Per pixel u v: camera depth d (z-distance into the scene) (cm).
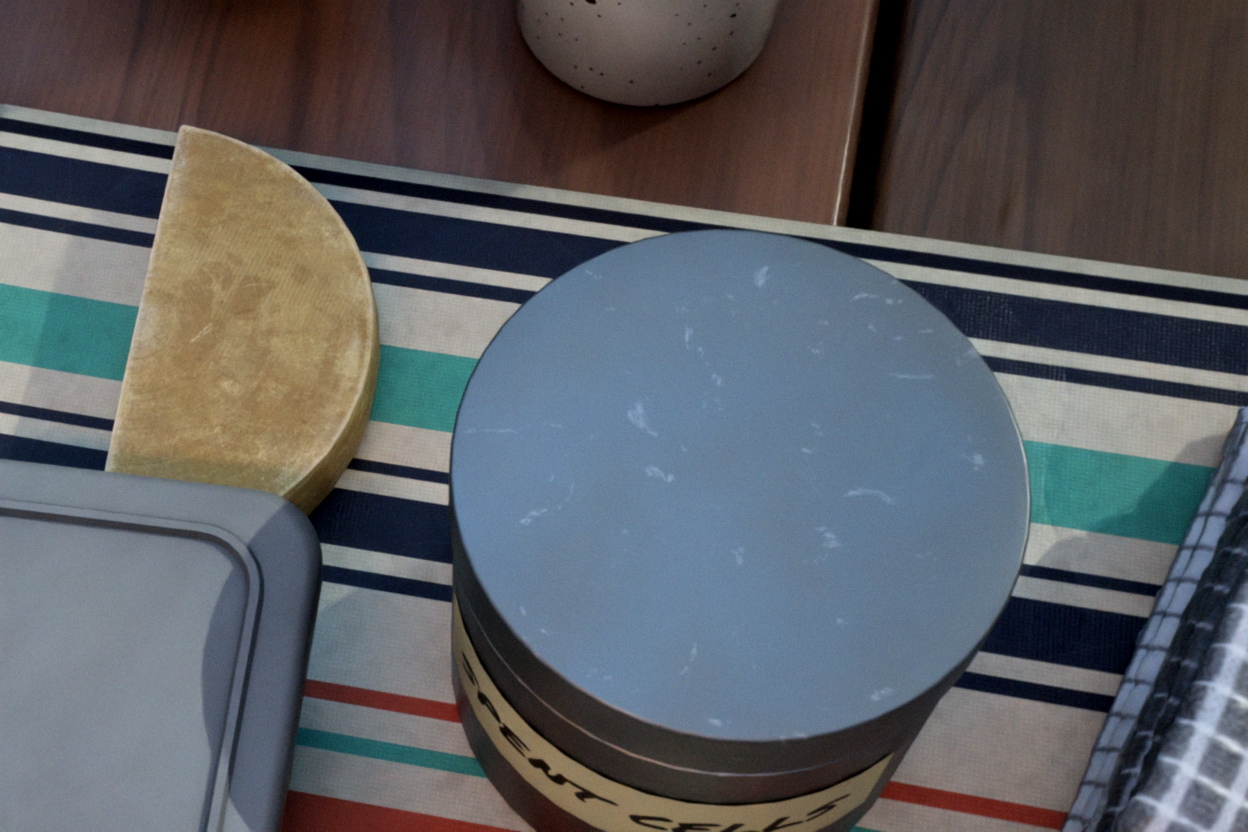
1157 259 65.2
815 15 69.7
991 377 49.5
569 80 68.3
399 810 58.8
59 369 65.1
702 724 46.3
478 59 69.6
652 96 67.6
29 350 65.4
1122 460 62.3
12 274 66.4
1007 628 60.3
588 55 66.6
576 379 50.0
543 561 48.1
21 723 51.8
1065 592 60.7
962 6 69.5
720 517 48.4
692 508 48.5
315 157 68.0
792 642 47.0
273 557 53.4
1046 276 65.0
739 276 51.0
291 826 58.8
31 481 54.6
